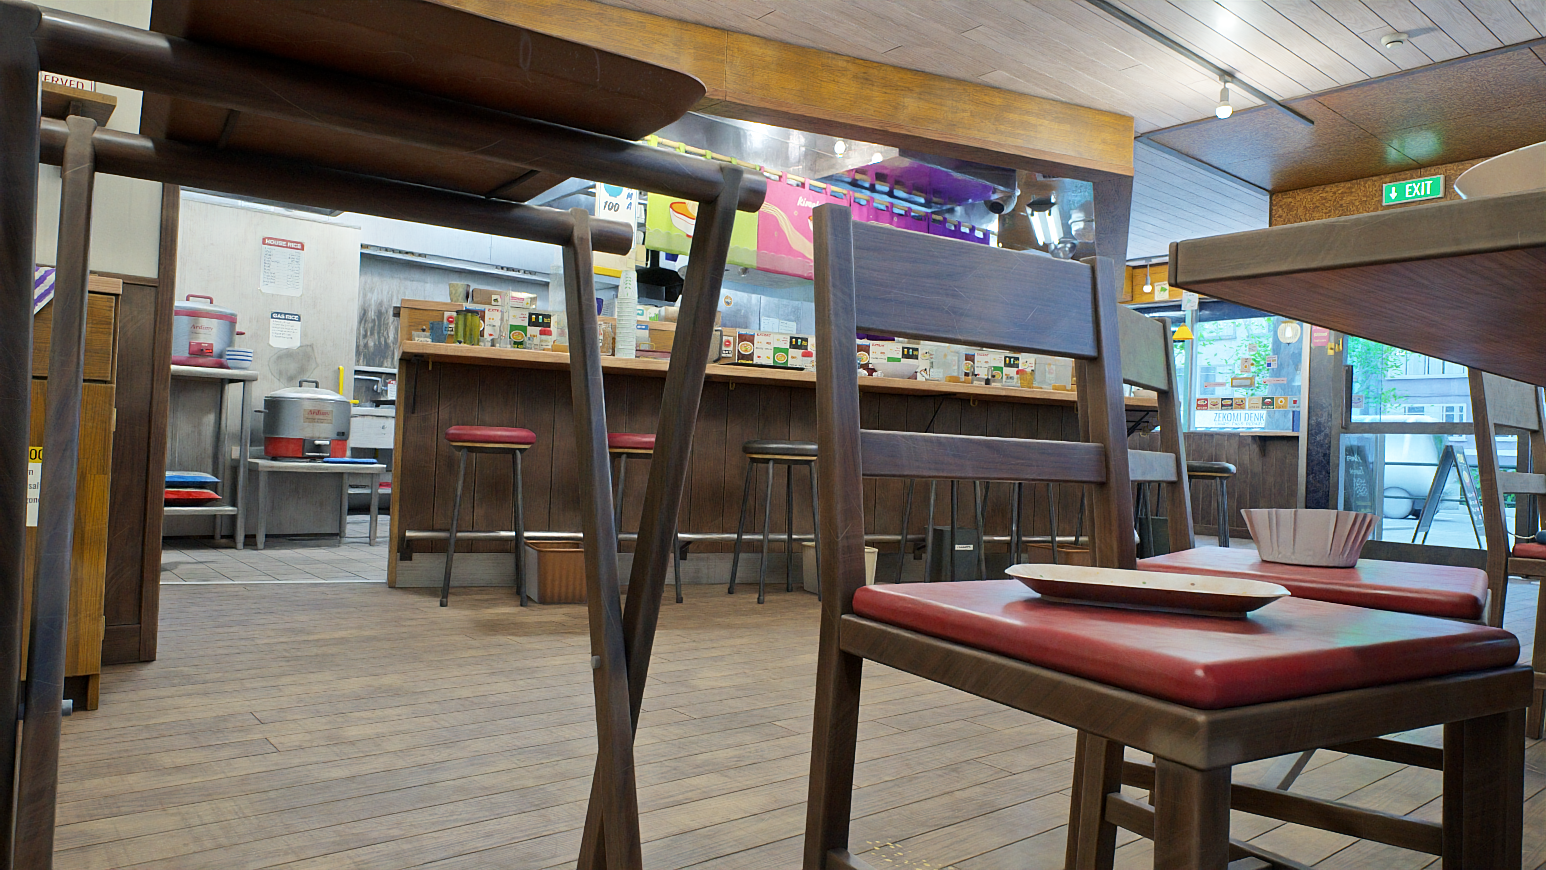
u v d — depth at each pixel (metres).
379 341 7.910
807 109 4.733
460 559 3.847
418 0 0.516
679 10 4.405
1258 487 8.547
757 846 1.422
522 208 0.863
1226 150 6.004
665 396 0.769
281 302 5.378
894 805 1.613
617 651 0.794
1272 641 0.679
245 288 5.265
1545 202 0.471
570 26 4.311
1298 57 4.629
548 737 1.909
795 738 1.971
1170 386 1.561
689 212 5.556
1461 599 1.031
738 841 1.436
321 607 3.250
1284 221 6.811
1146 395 5.183
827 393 0.929
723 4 4.328
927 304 1.005
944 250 1.025
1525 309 0.646
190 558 4.351
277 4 0.493
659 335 4.214
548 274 7.962
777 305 9.492
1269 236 0.570
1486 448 1.988
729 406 4.270
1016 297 1.070
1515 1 4.007
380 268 7.910
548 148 0.641
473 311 3.697
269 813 1.468
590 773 1.708
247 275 5.270
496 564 3.899
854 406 0.934
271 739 1.824
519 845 1.389
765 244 5.887
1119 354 1.136
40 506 0.616
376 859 1.324
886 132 4.925
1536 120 5.300
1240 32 4.392
